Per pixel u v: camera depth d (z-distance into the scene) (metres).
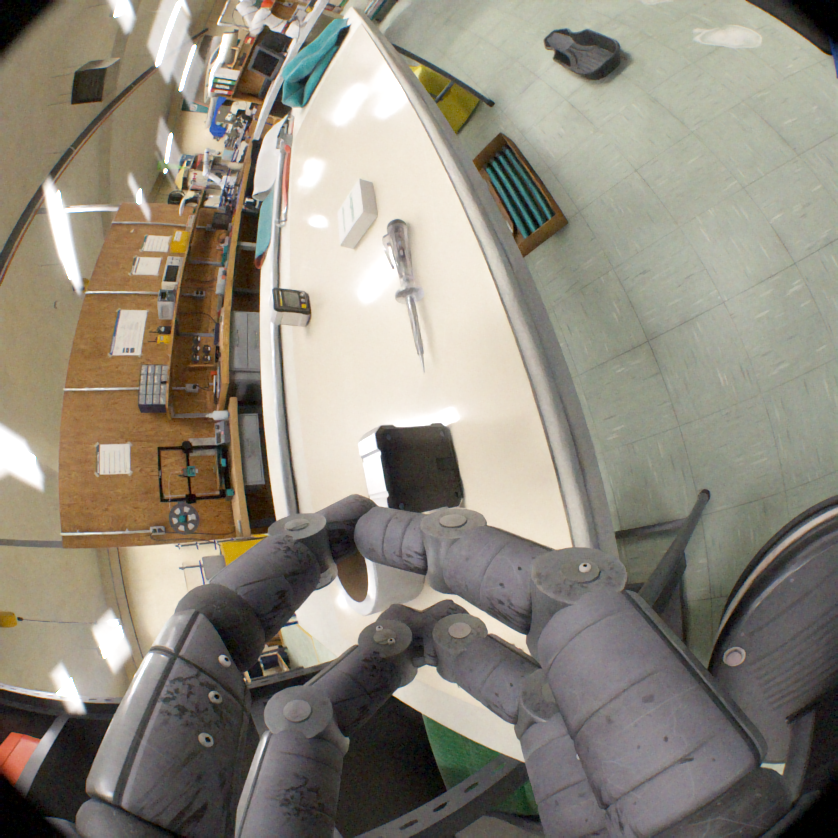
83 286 3.136
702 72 0.379
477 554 0.077
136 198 4.275
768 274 0.448
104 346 1.847
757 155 0.372
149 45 1.762
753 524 0.496
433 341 0.251
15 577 1.253
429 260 0.253
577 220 0.855
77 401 1.622
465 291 0.222
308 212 0.532
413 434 0.216
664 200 0.629
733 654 0.319
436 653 0.097
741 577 0.442
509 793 0.188
